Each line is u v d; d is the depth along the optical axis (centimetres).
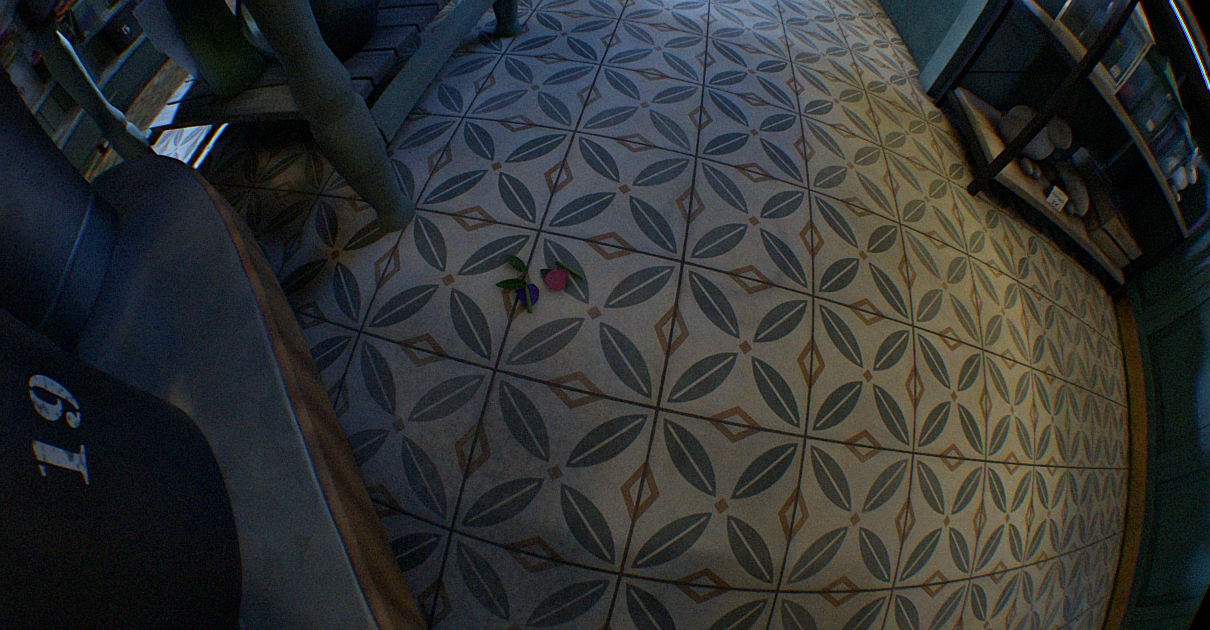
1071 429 44.7
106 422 8.7
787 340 51.3
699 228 56.9
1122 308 52.4
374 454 44.9
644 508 43.8
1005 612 33.3
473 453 45.6
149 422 12.0
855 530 42.1
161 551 8.9
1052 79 46.2
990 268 57.5
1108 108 34.9
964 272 56.6
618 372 49.4
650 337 51.0
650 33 75.0
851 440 46.4
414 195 58.2
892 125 69.5
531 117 64.2
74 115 54.9
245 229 24.5
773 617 38.5
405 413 46.9
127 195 23.6
